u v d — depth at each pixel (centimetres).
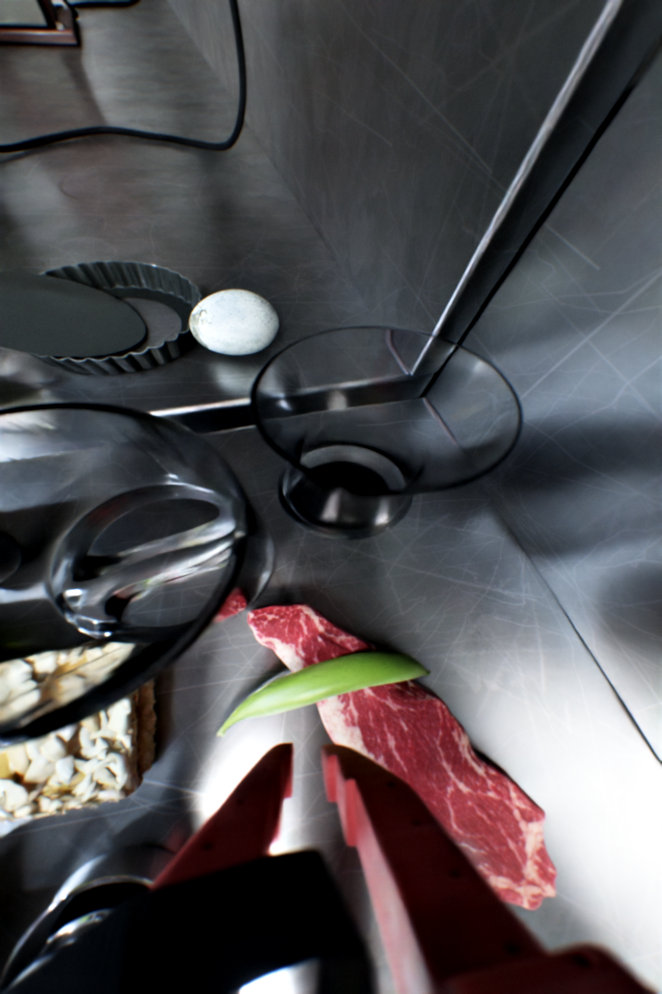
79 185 28.2
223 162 31.7
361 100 15.8
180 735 11.4
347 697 11.4
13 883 9.7
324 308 22.4
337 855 10.3
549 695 12.6
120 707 10.3
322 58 17.8
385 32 13.0
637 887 10.3
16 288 18.3
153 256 24.2
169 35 50.2
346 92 16.8
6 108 34.7
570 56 7.8
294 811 10.7
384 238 17.8
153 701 11.6
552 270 9.8
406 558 14.8
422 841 5.1
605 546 11.1
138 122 34.9
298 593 13.8
